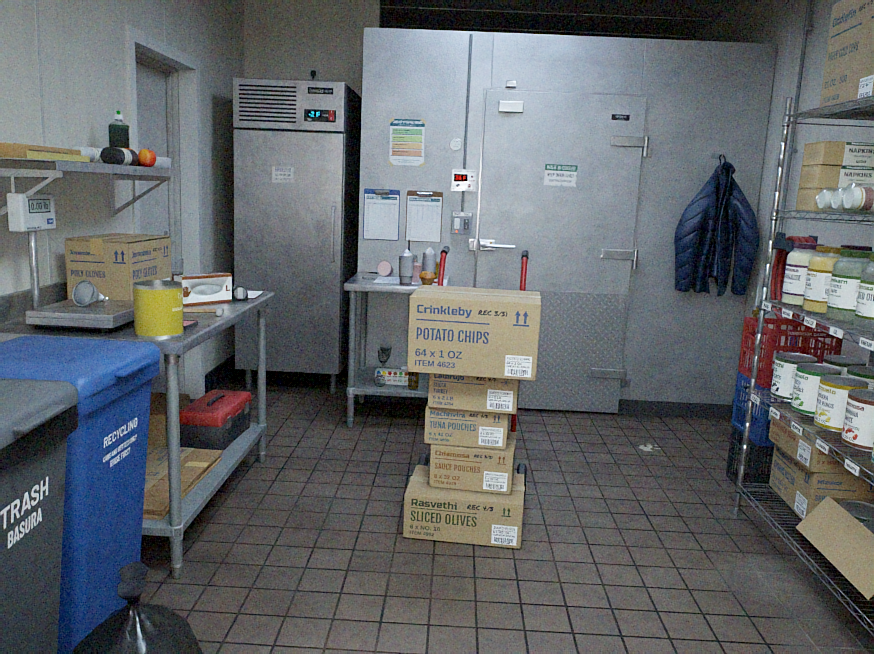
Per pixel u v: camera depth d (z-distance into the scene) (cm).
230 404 337.0
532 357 276.7
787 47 422.3
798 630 243.4
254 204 464.8
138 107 396.6
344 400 482.7
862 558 232.5
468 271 466.4
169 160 331.7
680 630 240.6
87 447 198.0
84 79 307.8
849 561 236.1
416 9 556.3
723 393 475.9
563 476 369.8
